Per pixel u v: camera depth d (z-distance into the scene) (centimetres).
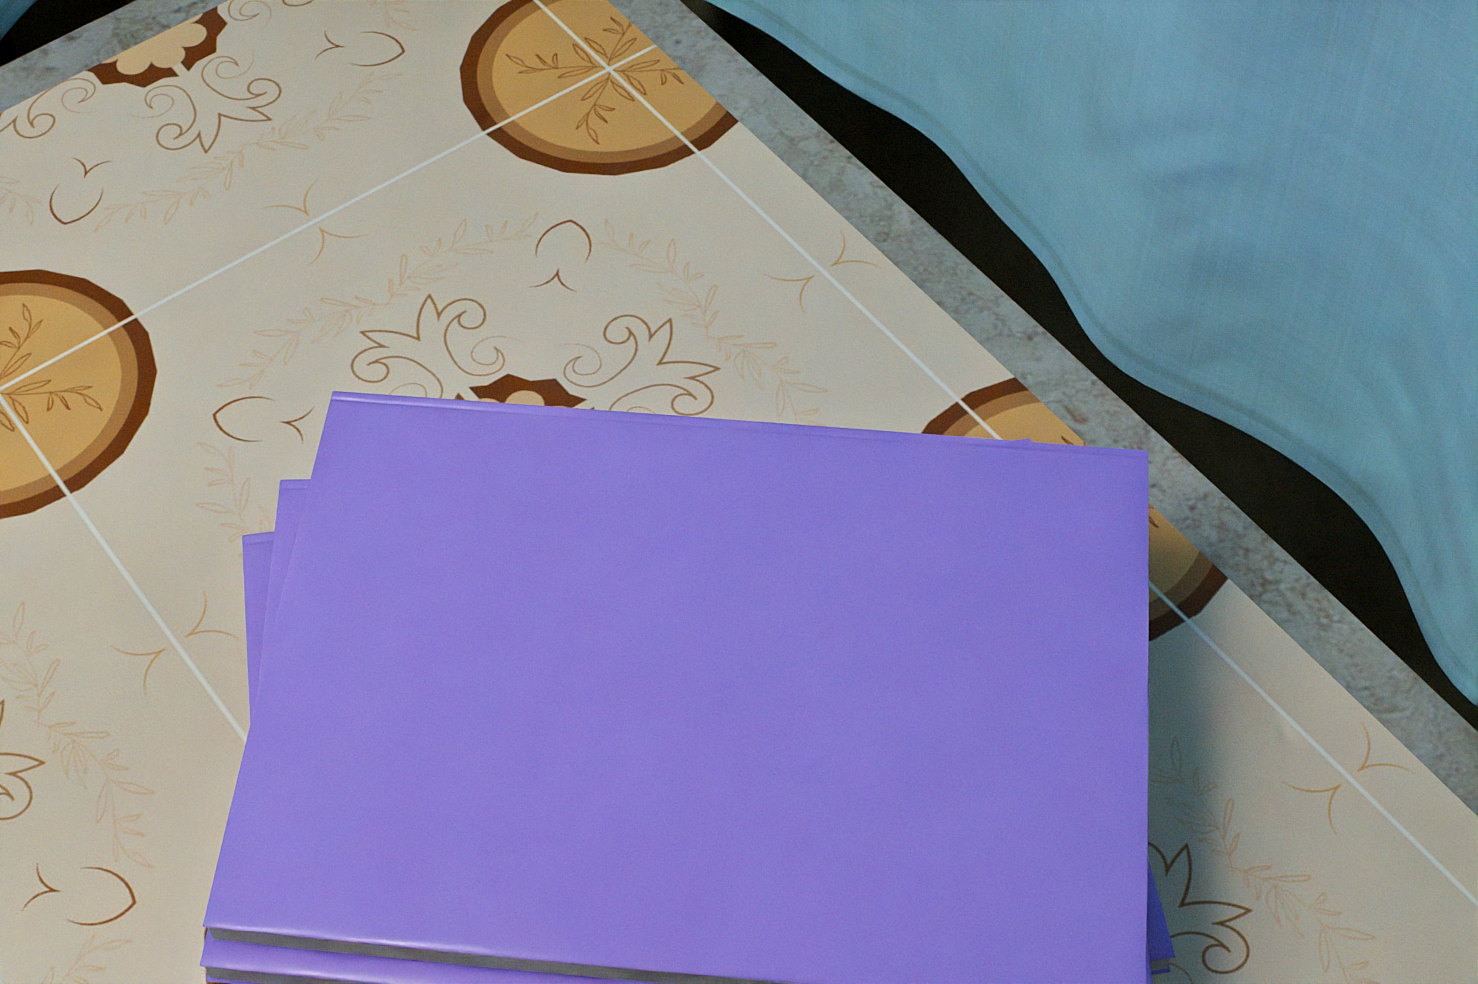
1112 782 60.9
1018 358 76.7
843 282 78.3
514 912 58.7
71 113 83.0
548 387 75.6
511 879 59.3
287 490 68.6
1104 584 64.6
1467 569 66.6
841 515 65.9
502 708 62.2
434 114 82.8
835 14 81.7
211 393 75.5
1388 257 65.5
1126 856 59.7
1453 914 64.7
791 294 77.9
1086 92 71.9
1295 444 73.7
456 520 65.7
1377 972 63.7
